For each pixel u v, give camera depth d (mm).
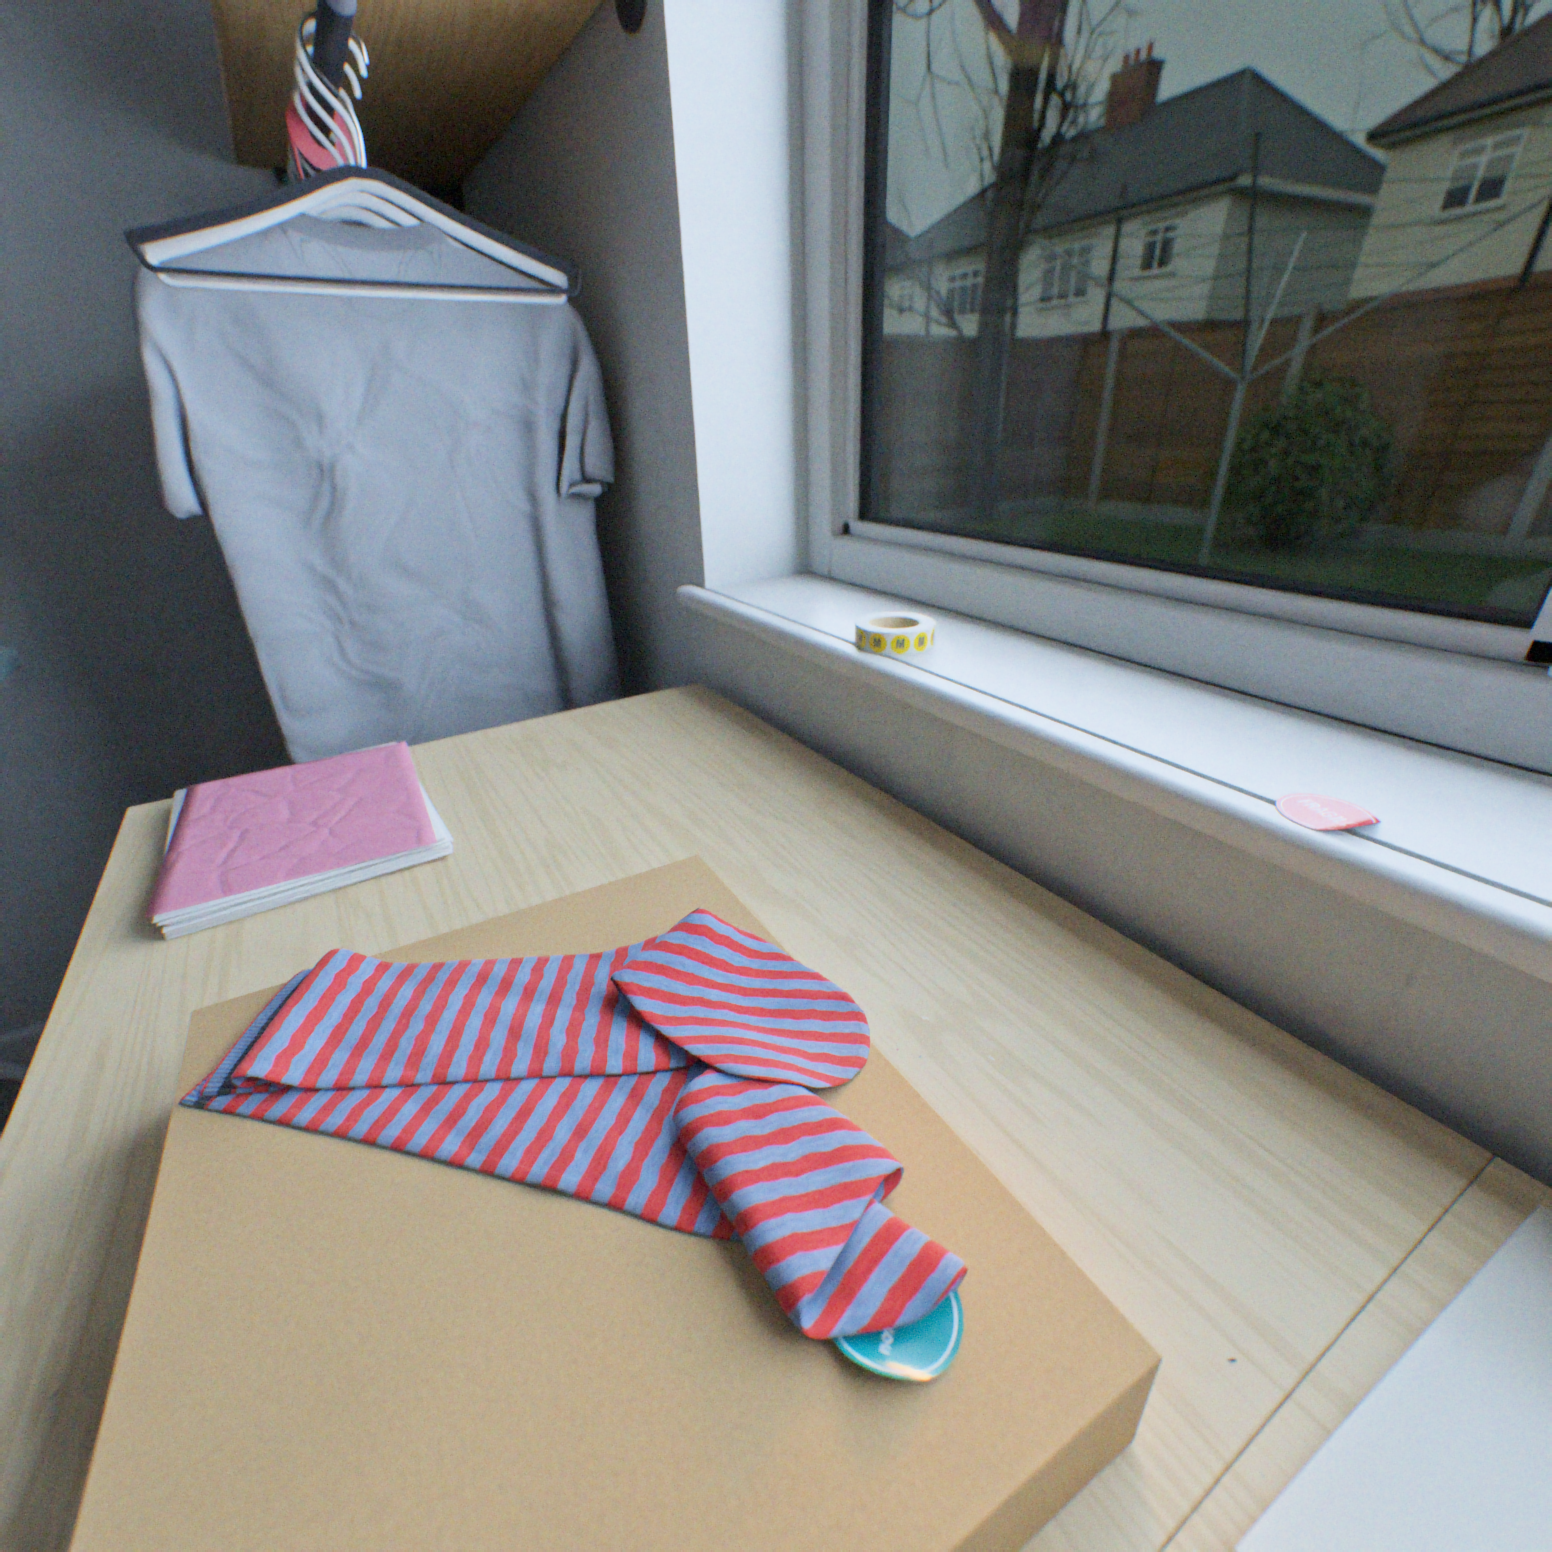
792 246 834
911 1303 241
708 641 968
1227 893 446
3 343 1209
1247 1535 231
